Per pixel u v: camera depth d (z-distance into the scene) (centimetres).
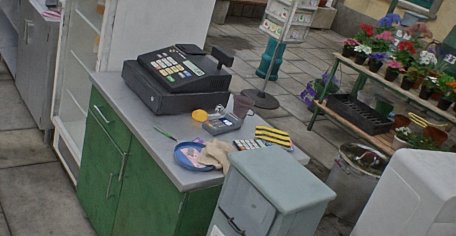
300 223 126.3
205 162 155.7
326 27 844.1
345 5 849.9
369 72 361.0
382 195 223.6
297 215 122.4
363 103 405.3
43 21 249.2
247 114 197.6
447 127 520.2
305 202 120.4
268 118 419.0
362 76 441.1
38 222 227.3
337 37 831.3
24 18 288.4
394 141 356.6
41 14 250.1
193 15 221.5
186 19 220.2
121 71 213.6
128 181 180.7
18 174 255.7
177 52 203.4
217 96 194.9
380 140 367.7
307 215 126.2
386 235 218.3
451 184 197.4
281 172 131.1
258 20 781.0
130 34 205.8
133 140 174.3
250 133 188.8
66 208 241.6
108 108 191.4
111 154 192.4
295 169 134.9
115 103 180.6
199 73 188.1
